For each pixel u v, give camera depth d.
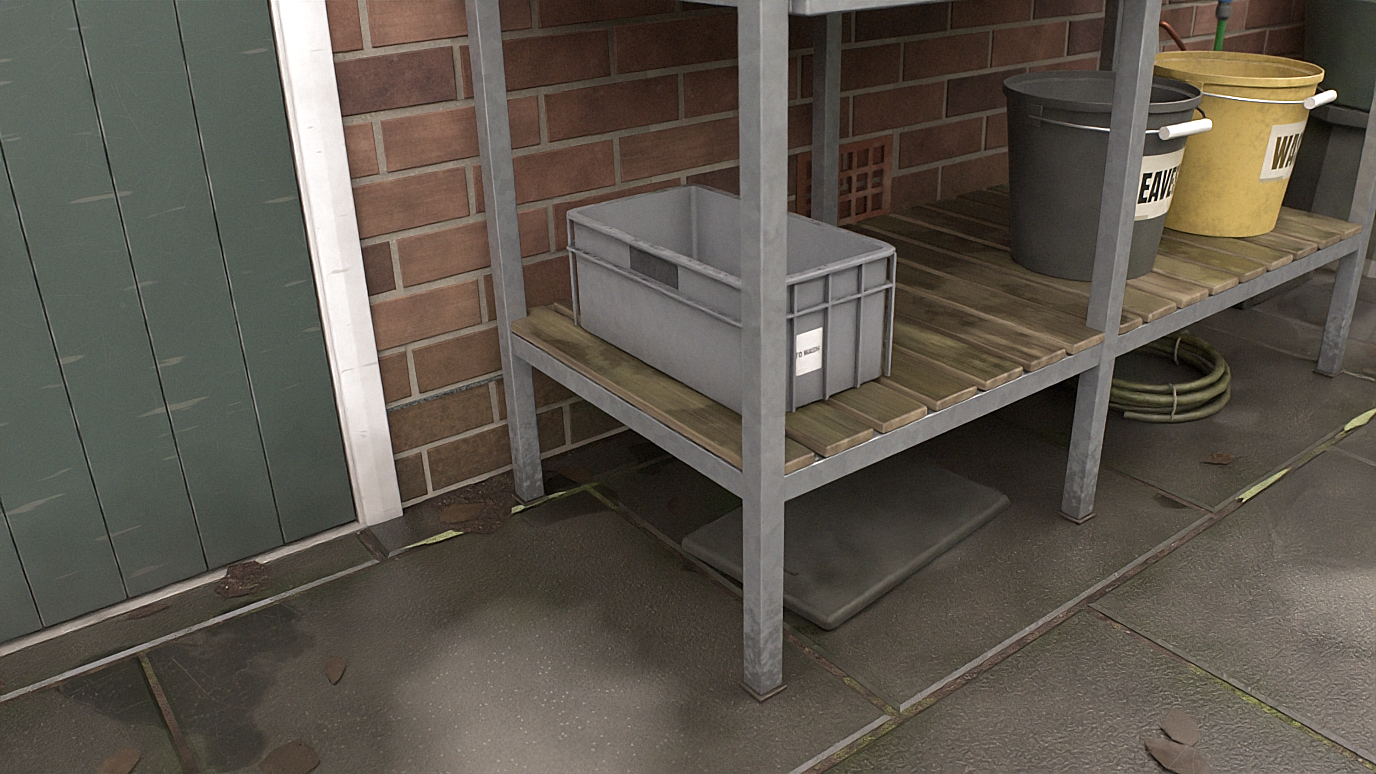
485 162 1.314
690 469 1.587
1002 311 1.380
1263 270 1.519
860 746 1.082
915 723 1.103
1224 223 1.625
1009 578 1.322
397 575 1.362
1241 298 1.508
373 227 1.347
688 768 1.055
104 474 1.246
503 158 1.311
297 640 1.247
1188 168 1.614
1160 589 1.290
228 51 1.177
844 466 1.098
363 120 1.297
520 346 1.384
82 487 1.235
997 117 1.985
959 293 1.442
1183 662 1.177
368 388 1.399
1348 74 2.200
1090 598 1.288
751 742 1.085
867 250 1.170
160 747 1.090
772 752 1.071
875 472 1.516
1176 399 1.651
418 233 1.389
